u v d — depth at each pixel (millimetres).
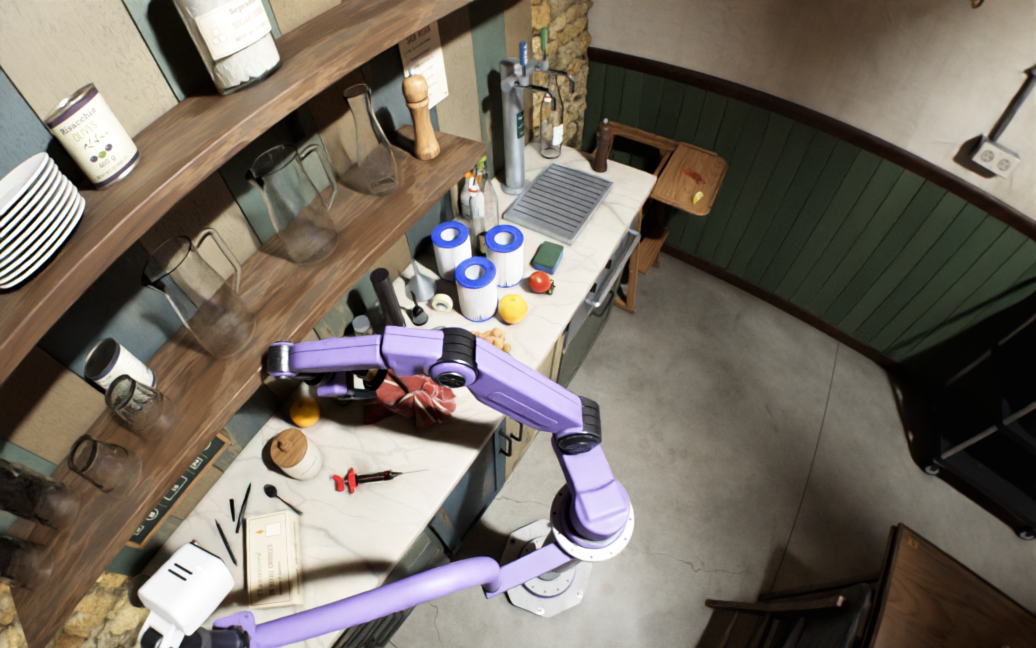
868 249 1324
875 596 650
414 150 864
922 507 1218
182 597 317
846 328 1630
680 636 1316
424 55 899
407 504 919
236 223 764
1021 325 872
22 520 614
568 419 634
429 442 983
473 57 1033
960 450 1147
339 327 1160
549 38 1384
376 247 752
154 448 630
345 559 882
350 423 1051
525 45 905
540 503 1704
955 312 1131
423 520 893
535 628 1463
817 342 1732
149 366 728
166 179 414
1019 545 952
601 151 1281
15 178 383
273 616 844
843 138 1140
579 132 2015
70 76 428
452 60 980
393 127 955
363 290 1167
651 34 1420
